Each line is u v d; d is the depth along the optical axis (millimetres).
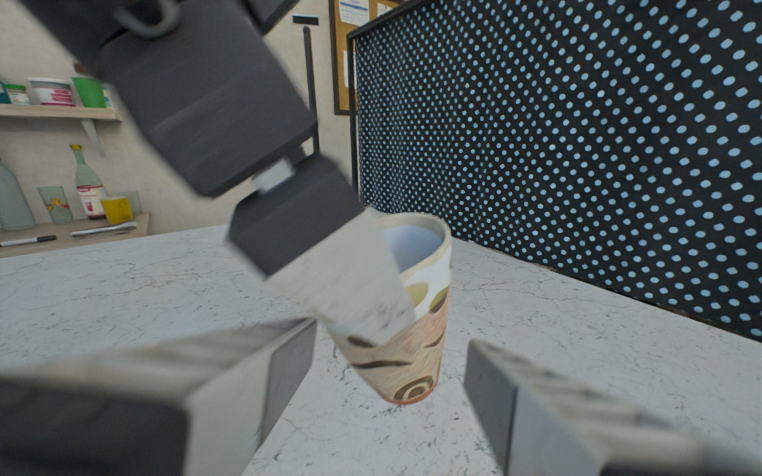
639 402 331
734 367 383
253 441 71
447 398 334
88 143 1121
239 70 64
